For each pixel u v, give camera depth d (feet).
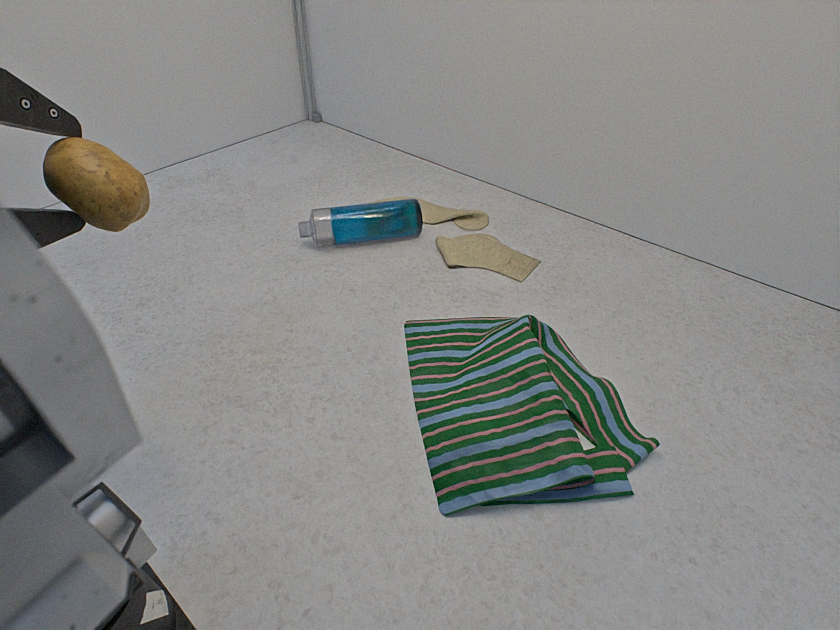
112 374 0.317
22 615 0.333
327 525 1.440
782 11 1.866
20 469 0.326
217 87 3.243
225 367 1.900
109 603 0.369
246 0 3.142
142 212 1.347
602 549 1.406
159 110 3.025
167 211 2.785
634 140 2.431
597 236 2.680
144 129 3.006
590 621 1.270
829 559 1.406
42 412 0.284
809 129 1.985
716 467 1.616
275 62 3.490
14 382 0.270
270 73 3.497
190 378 1.855
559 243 2.619
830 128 1.944
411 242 2.598
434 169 3.279
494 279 2.366
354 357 1.954
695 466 1.617
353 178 3.153
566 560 1.381
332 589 1.312
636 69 2.270
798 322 2.172
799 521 1.487
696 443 1.684
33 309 0.254
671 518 1.481
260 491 1.517
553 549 1.403
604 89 2.402
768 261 2.320
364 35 3.194
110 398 0.331
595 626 1.261
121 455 0.386
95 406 0.322
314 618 1.260
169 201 2.871
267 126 3.671
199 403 1.767
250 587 1.312
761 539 1.442
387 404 1.779
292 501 1.494
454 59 2.853
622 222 2.686
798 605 1.314
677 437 1.700
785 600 1.322
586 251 2.566
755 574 1.369
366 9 3.082
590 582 1.340
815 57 1.871
